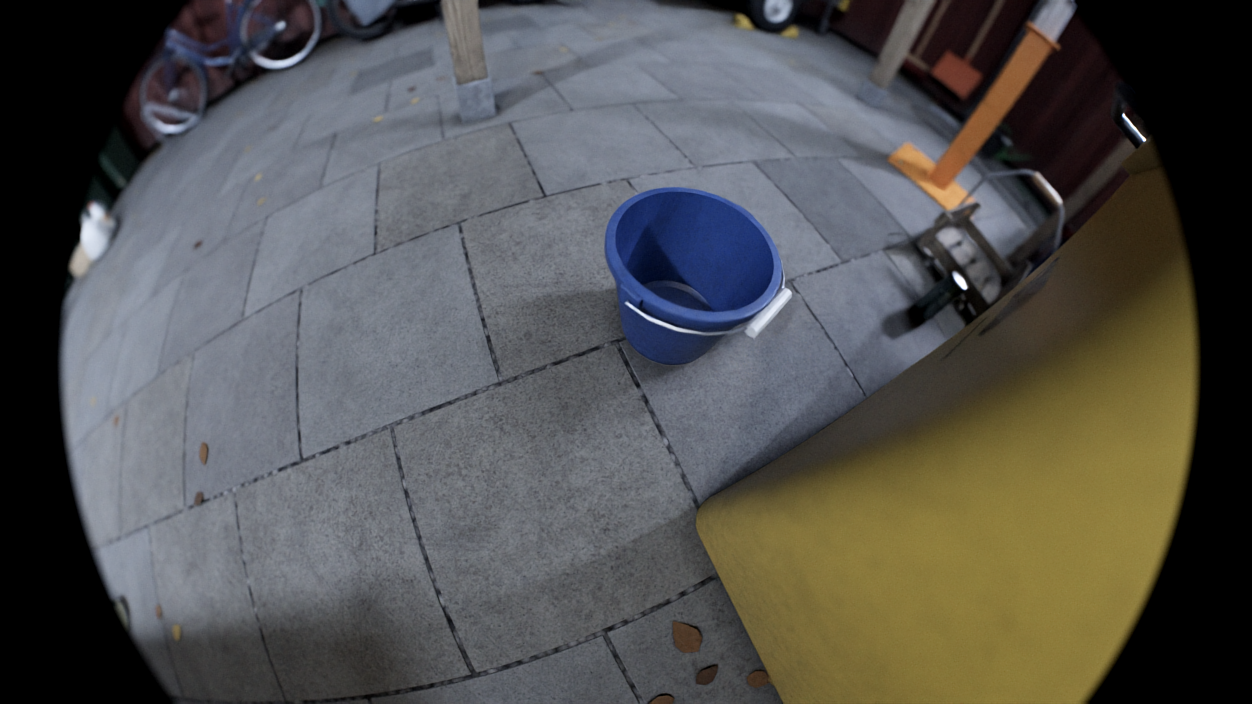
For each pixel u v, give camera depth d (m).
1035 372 0.067
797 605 0.232
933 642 0.098
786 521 0.218
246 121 0.971
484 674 0.352
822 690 0.222
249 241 0.619
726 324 0.396
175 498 0.331
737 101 1.078
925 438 0.114
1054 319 0.078
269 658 0.274
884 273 0.754
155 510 0.300
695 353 0.530
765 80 1.254
